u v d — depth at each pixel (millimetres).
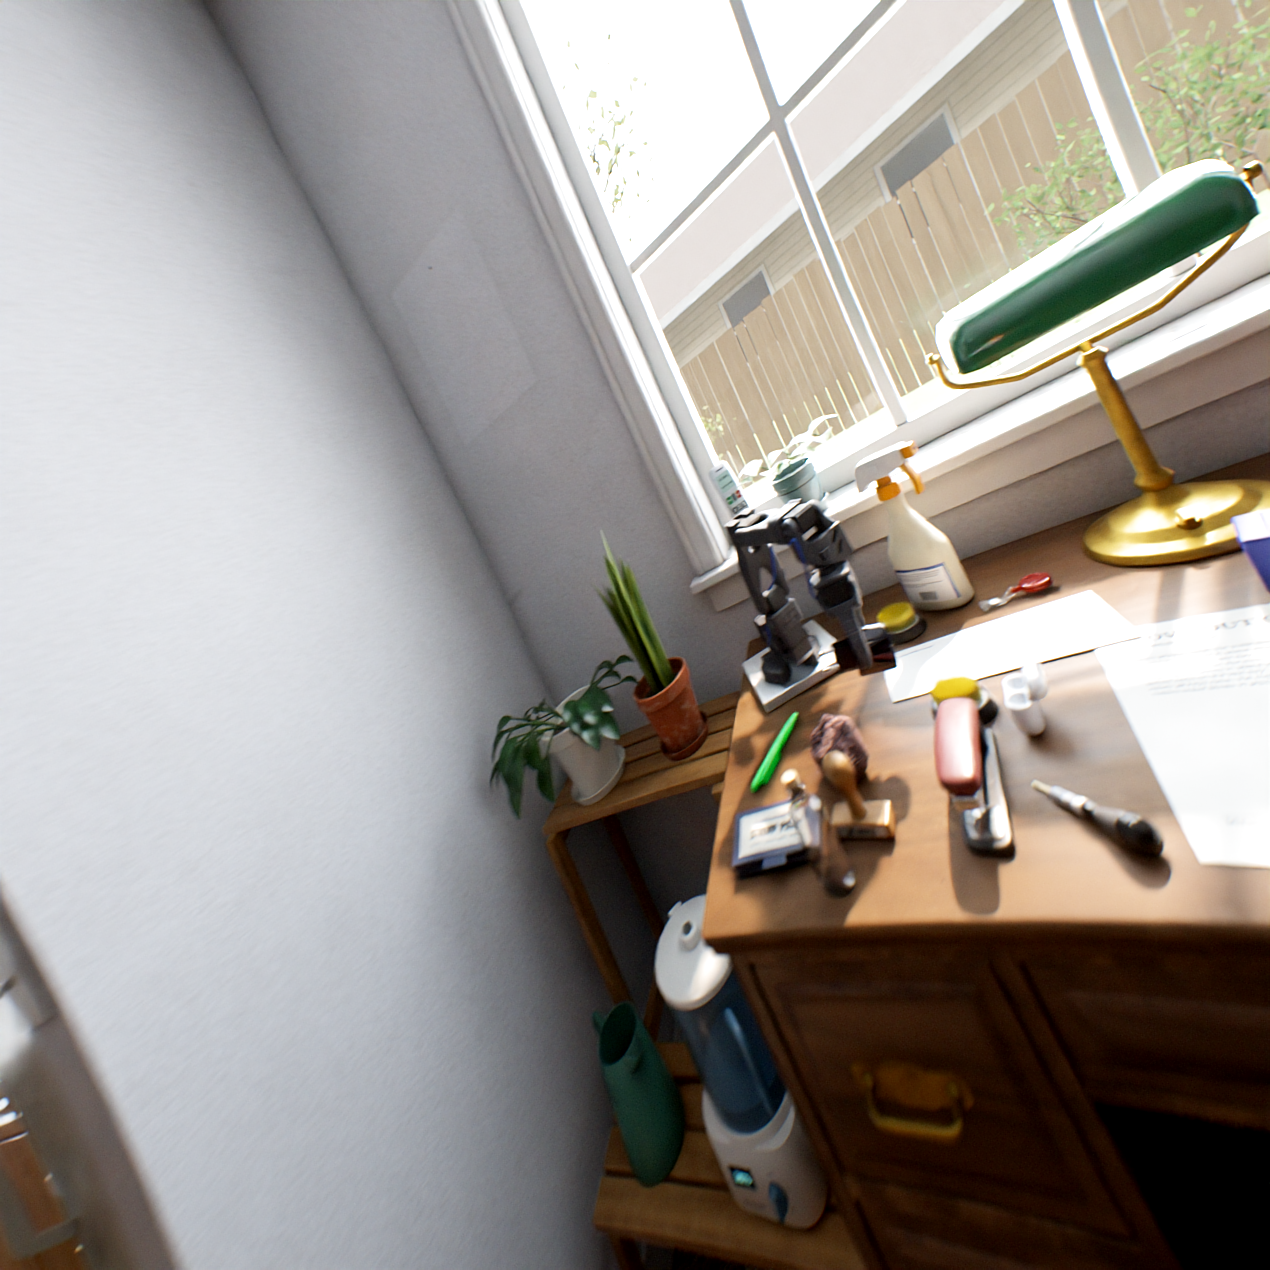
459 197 1236
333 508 1144
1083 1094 537
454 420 1397
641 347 1214
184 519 931
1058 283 702
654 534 1231
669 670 1142
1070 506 925
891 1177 644
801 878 640
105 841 750
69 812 737
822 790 722
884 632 698
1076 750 597
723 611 1206
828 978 619
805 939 596
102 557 840
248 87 1400
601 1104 1208
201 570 922
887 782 678
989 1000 551
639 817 1454
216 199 1207
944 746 591
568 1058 1175
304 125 1365
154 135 1155
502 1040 1070
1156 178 872
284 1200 784
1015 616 790
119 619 828
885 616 897
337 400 1254
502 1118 1031
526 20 1161
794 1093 672
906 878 577
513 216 1191
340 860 938
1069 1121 550
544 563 1387
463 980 1042
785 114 1015
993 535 971
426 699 1163
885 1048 603
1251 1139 990
